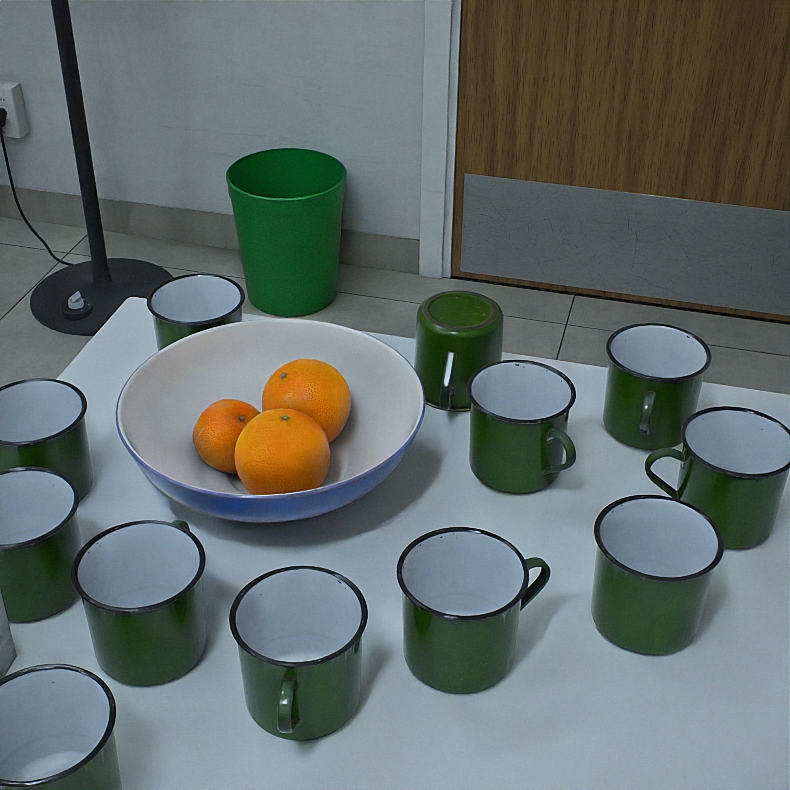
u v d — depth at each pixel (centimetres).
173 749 79.5
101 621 80.2
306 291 261.2
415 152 263.9
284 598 82.7
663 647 85.5
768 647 87.2
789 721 81.7
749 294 261.7
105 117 279.6
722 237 255.9
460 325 107.3
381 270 282.2
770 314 263.2
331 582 81.5
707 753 79.5
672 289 265.9
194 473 99.0
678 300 267.0
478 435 99.2
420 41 249.5
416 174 266.8
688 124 244.3
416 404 98.3
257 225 251.1
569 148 253.8
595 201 258.9
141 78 271.4
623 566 82.0
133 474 102.9
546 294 273.5
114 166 286.5
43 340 256.5
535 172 258.9
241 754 79.2
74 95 241.9
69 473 96.8
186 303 115.5
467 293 111.7
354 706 80.9
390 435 100.5
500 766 78.6
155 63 268.4
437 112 255.9
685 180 251.1
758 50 232.7
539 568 93.8
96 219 258.2
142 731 80.7
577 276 270.2
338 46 254.8
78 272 275.1
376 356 104.8
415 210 271.9
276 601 82.6
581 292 272.4
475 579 87.2
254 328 107.2
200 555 82.7
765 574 93.4
